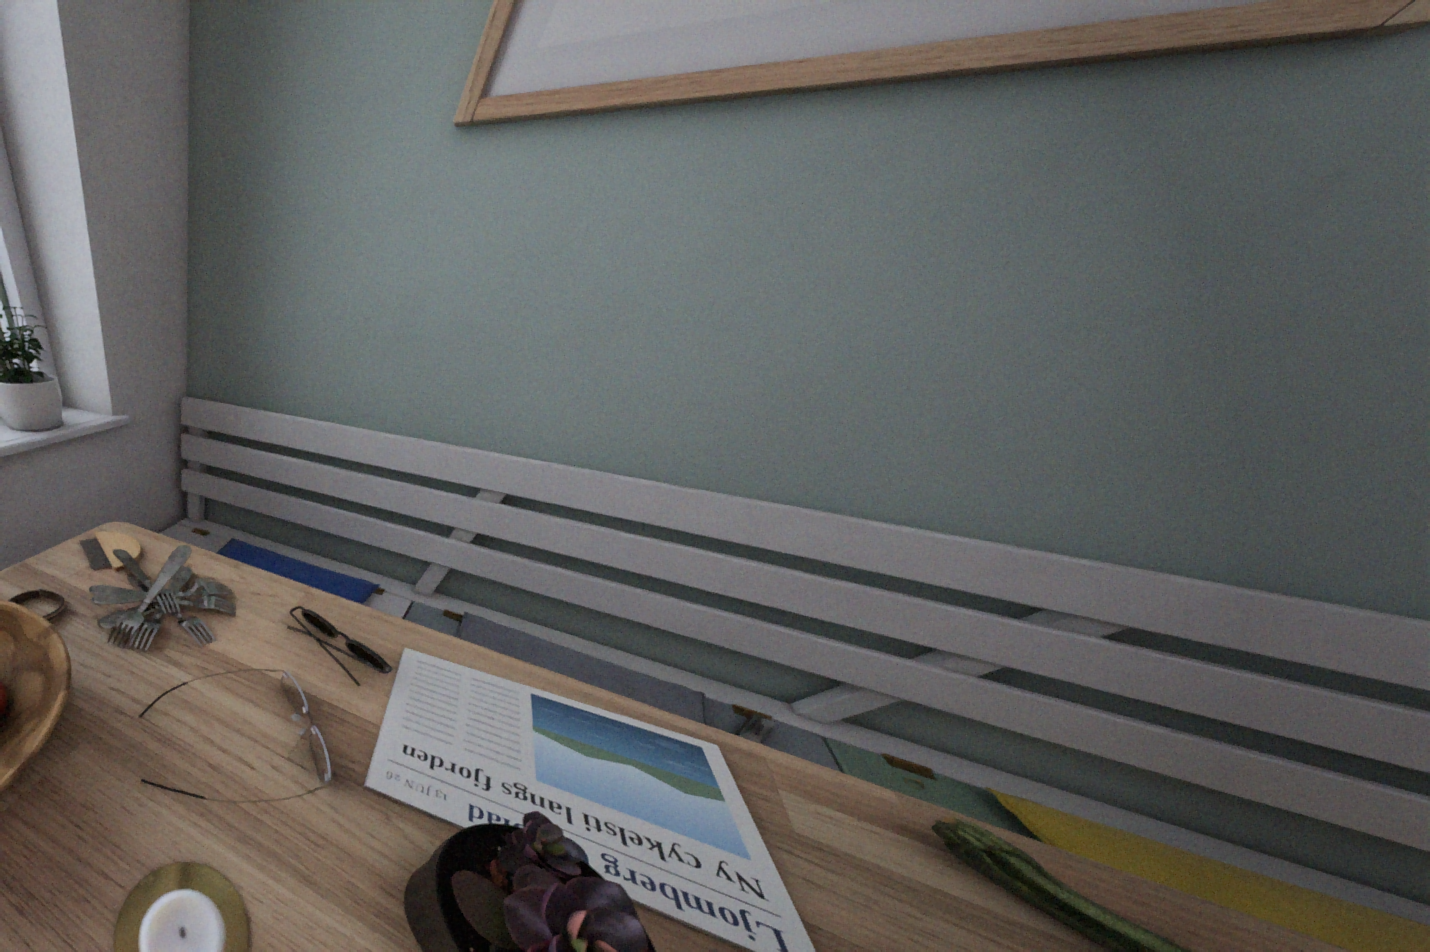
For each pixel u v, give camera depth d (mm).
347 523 947
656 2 412
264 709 409
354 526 942
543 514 731
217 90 629
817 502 584
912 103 387
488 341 655
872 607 583
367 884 292
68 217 634
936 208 412
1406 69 297
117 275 709
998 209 397
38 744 290
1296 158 328
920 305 449
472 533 828
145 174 659
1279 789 501
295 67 573
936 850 326
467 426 746
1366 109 309
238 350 875
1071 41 333
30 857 297
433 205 590
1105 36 326
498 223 569
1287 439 397
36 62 525
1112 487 460
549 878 229
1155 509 455
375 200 617
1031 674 584
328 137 600
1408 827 471
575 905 211
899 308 457
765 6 387
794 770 378
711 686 786
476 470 734
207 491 1112
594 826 325
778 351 517
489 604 957
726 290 508
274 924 271
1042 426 458
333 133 595
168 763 359
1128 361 412
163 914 105
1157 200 362
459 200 574
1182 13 310
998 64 351
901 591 598
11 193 645
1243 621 440
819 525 557
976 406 471
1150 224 369
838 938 277
